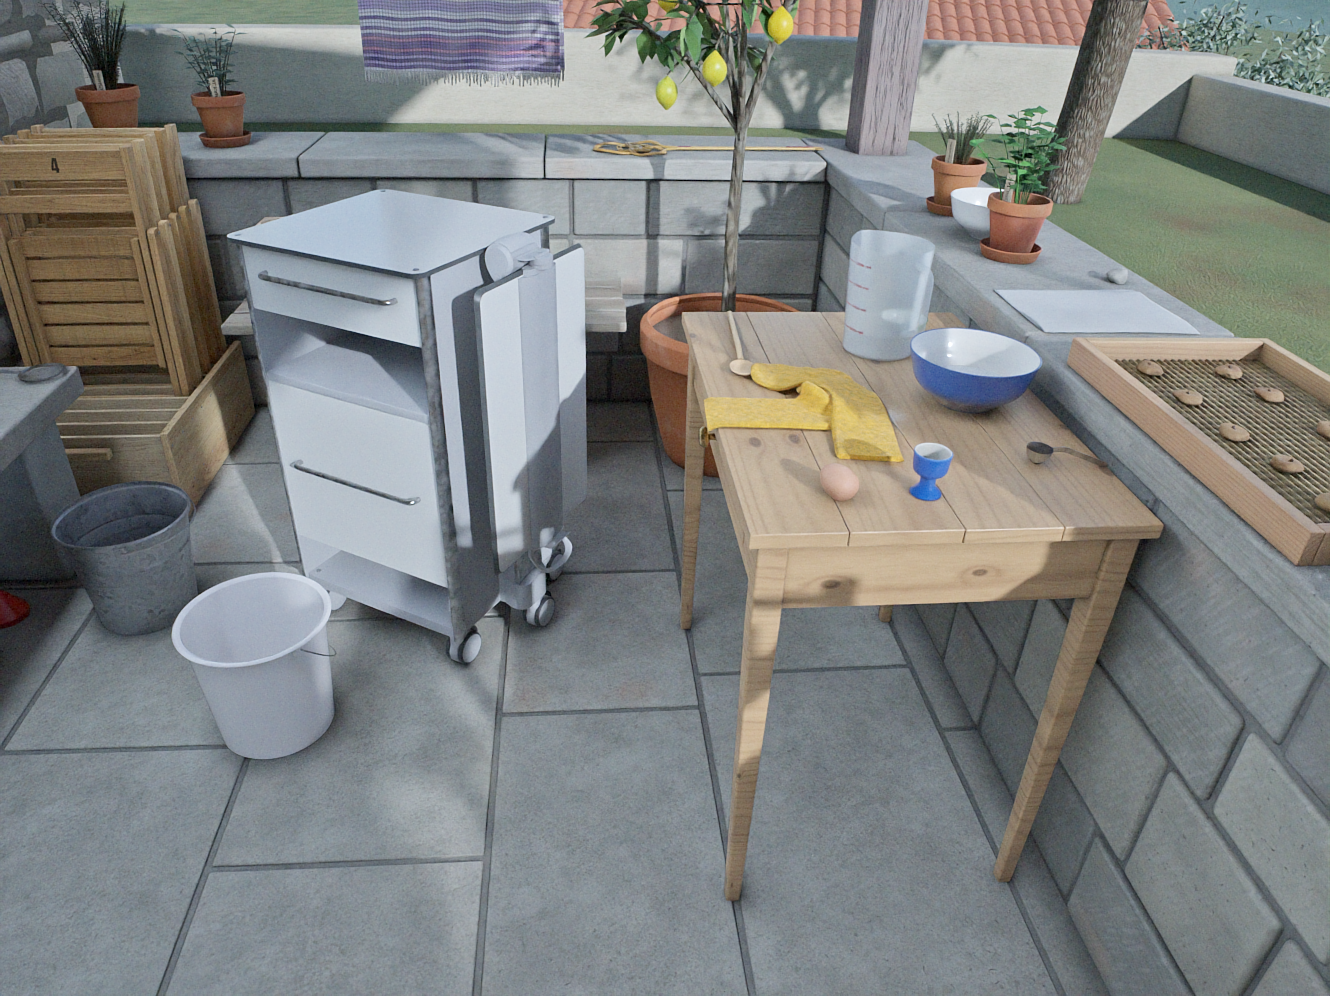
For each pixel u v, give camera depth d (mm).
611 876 1571
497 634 2104
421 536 1847
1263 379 1414
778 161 2771
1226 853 1135
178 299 2523
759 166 2771
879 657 2077
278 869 1562
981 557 1212
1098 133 5778
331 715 1845
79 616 2106
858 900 1544
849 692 1977
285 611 1864
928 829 1674
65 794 1671
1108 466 1389
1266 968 1076
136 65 7277
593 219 2828
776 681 2000
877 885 1570
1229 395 1356
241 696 1660
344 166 2664
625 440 2930
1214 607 1158
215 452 2667
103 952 1413
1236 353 1477
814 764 1801
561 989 1396
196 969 1398
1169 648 1244
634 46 7554
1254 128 7318
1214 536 1119
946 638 2034
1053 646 1560
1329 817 982
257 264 1706
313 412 1823
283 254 1665
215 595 1785
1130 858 1339
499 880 1556
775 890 1557
